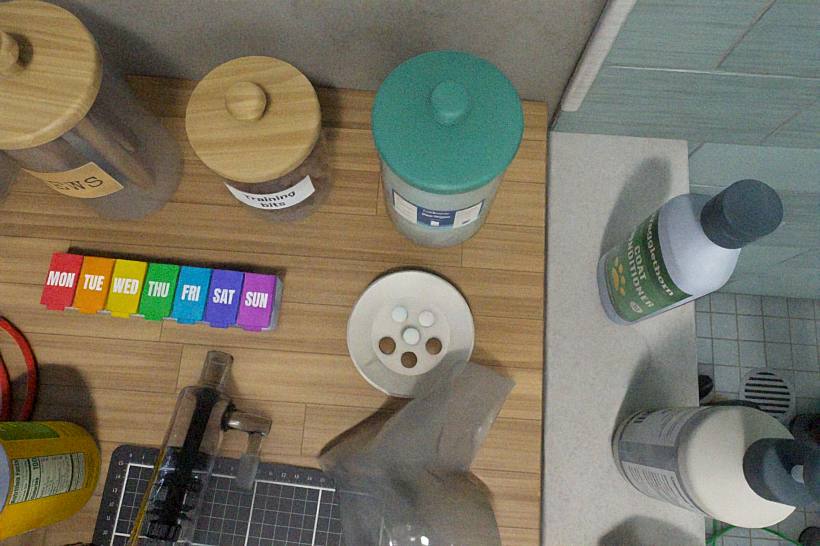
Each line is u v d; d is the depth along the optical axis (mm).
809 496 291
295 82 388
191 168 482
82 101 336
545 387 482
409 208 393
